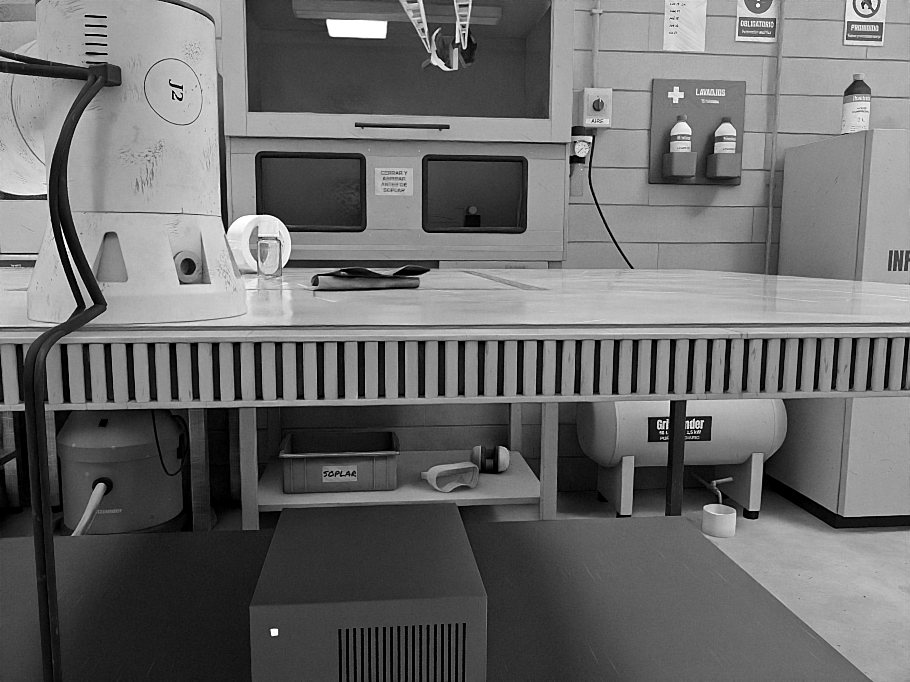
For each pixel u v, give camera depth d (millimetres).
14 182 613
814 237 2489
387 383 466
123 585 1485
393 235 1992
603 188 2641
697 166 2649
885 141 2205
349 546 1202
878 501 2354
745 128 2664
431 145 1972
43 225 1926
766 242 2702
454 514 1348
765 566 2133
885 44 2676
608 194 2646
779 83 2625
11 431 2476
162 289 494
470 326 498
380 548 1195
